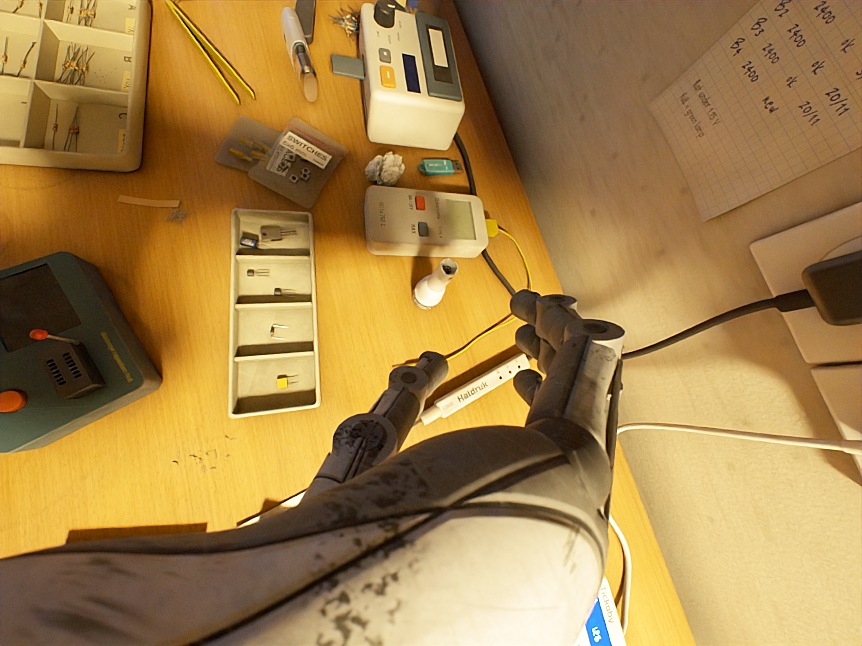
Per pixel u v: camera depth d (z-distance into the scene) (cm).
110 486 19.0
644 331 27.6
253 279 23.9
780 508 21.4
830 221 16.0
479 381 26.5
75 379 17.1
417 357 26.6
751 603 24.5
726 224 20.6
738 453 23.0
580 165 29.8
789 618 22.3
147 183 23.7
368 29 26.5
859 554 18.3
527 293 13.0
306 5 31.2
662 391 27.3
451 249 28.2
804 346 17.9
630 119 24.7
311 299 24.8
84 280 19.3
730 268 20.9
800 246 17.2
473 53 40.9
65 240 21.3
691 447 26.1
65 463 18.6
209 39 28.2
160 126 25.0
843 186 15.9
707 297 22.5
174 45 27.0
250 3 30.4
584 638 21.6
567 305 11.1
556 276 33.4
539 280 32.5
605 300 30.7
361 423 10.2
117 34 24.1
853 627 19.3
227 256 24.1
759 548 23.1
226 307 23.2
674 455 27.7
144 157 24.1
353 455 9.1
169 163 24.5
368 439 9.7
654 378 27.8
